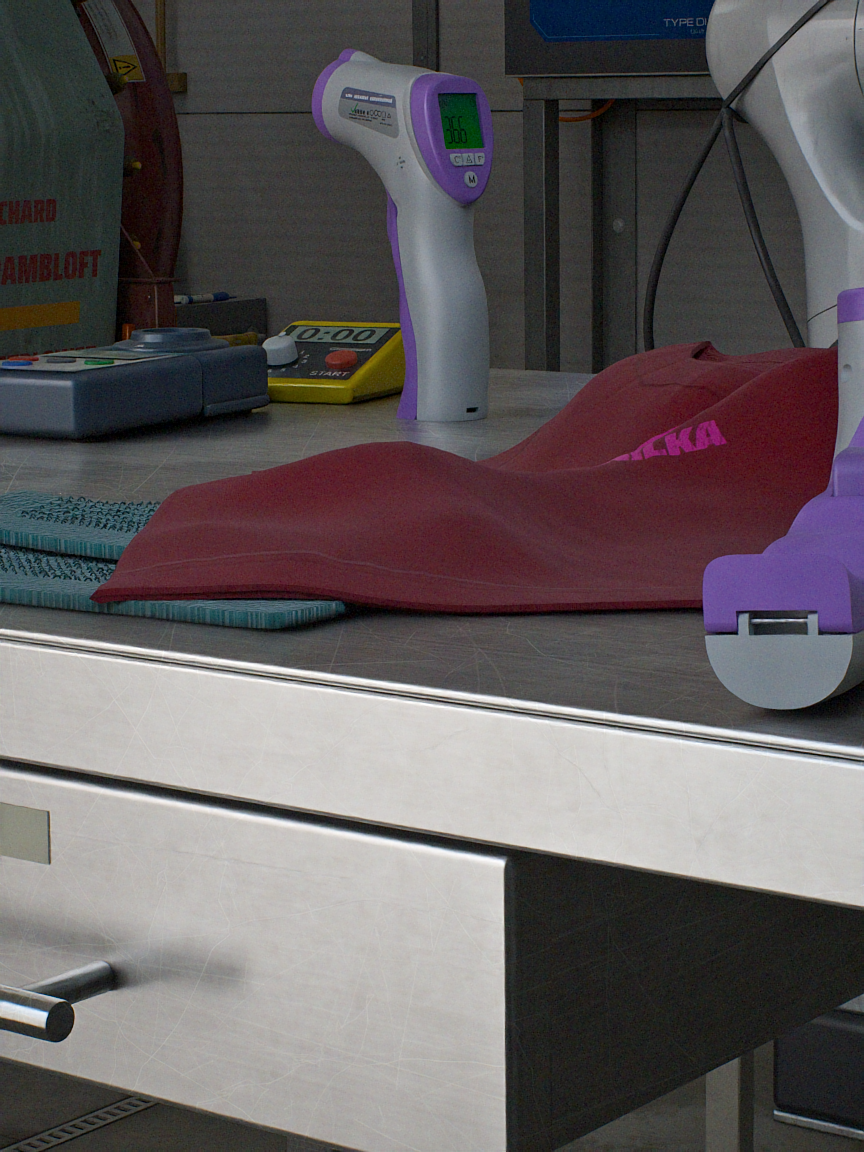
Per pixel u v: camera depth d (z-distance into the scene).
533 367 5.599
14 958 0.873
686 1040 0.839
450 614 0.858
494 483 0.971
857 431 0.810
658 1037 0.827
